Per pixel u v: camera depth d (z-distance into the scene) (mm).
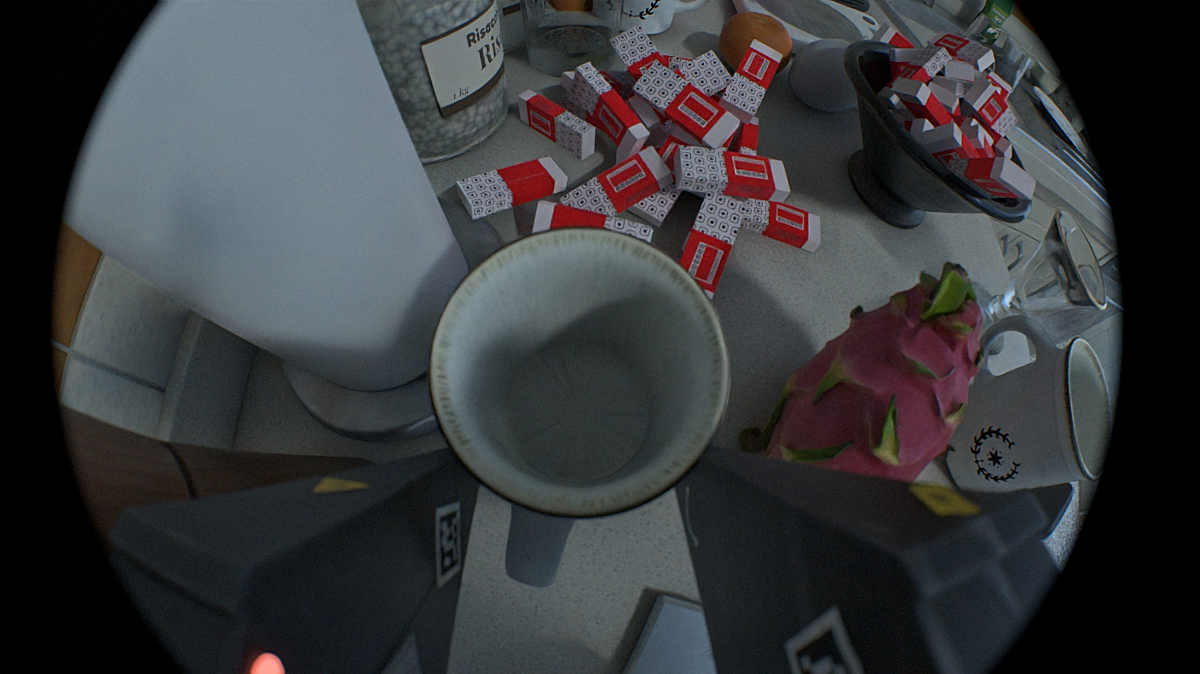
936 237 238
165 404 130
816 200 241
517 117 261
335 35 63
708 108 195
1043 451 105
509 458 113
